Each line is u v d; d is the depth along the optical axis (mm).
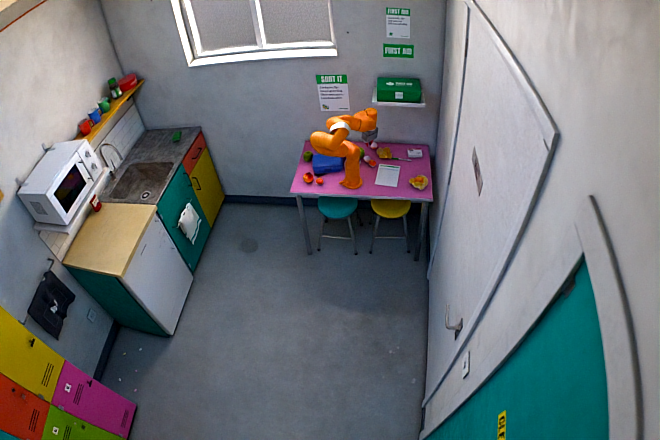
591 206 466
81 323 2284
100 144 2464
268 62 2443
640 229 337
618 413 288
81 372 1705
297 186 2573
